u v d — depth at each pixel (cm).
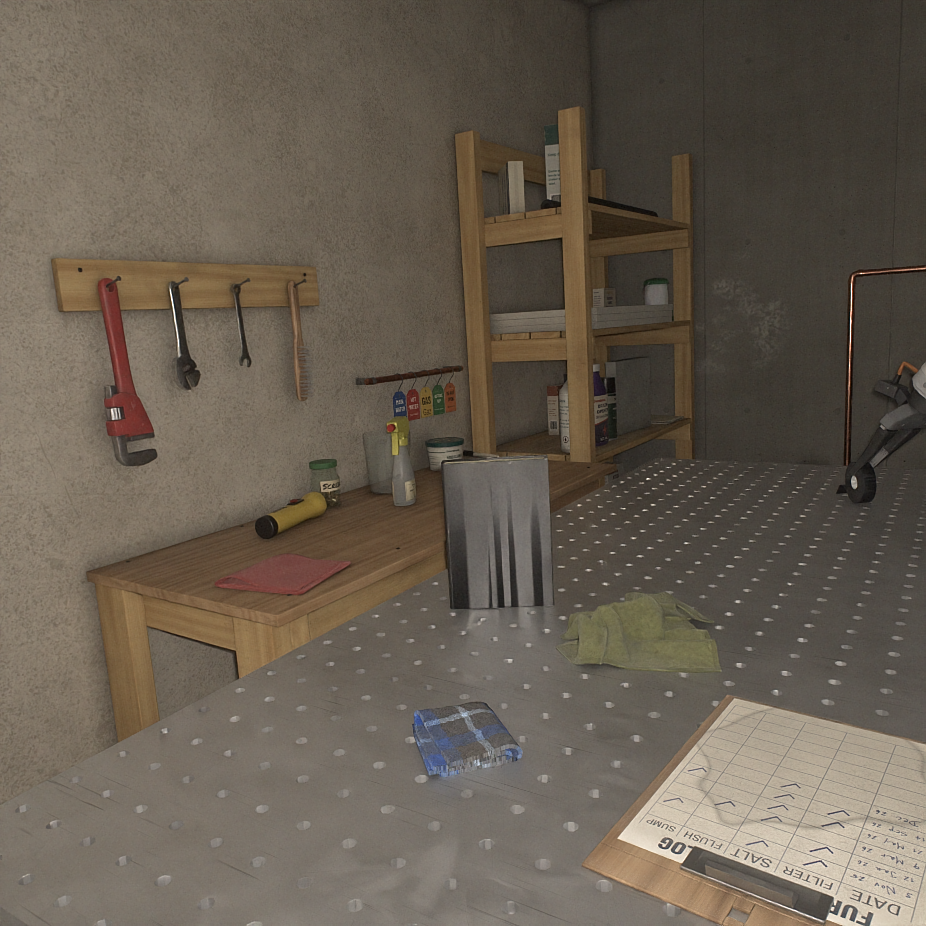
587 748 75.7
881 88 247.9
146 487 151.2
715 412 295.5
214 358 162.8
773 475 191.1
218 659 167.4
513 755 74.4
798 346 275.0
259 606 117.7
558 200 252.6
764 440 287.2
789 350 276.9
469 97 233.8
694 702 83.3
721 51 272.0
